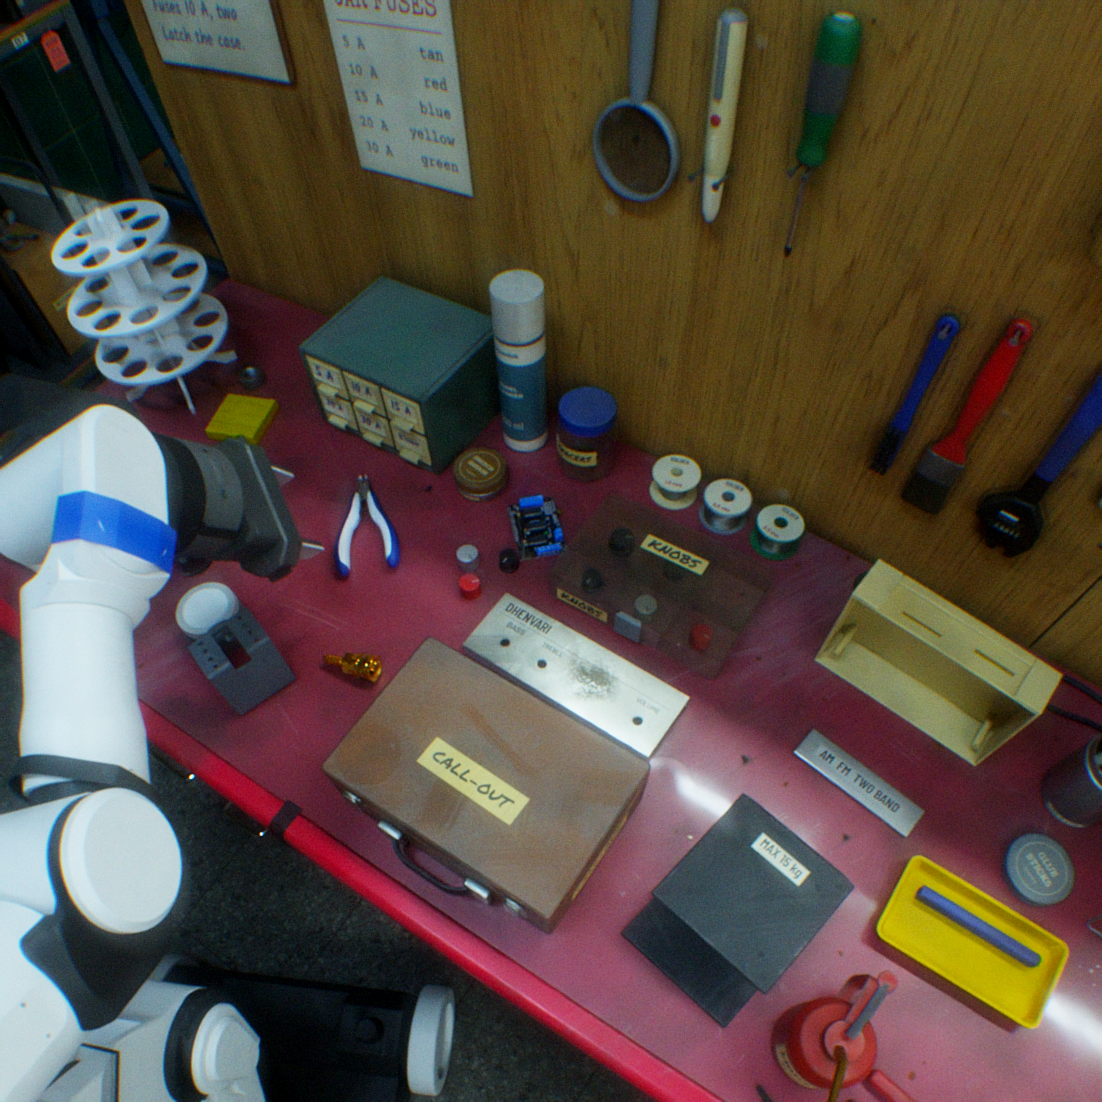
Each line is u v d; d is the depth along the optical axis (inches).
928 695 27.92
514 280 26.17
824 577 30.03
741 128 19.13
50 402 16.31
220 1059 33.57
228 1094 37.97
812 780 27.00
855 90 16.67
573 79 20.35
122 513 15.88
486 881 23.43
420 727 24.94
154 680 29.40
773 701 28.15
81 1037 13.83
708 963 24.73
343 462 33.02
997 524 24.57
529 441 32.13
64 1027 13.12
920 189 17.88
